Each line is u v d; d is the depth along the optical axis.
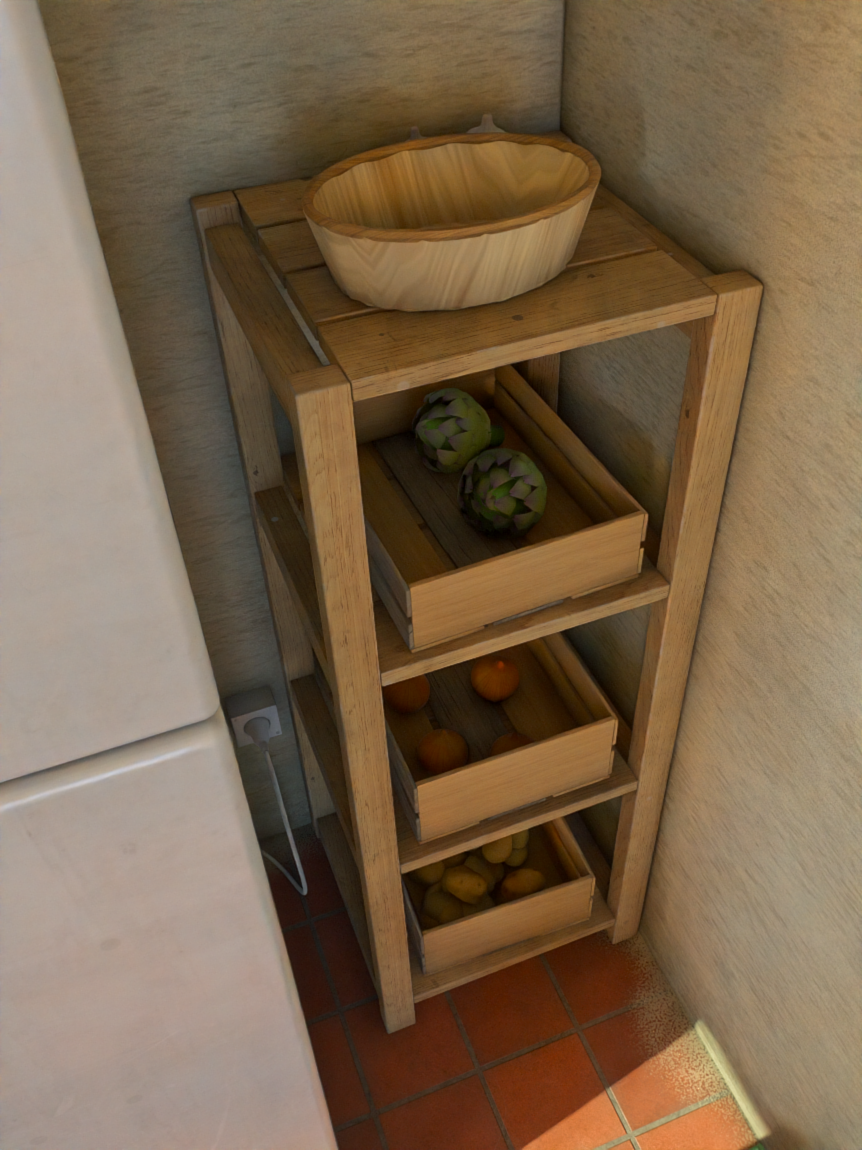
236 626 1.491
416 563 1.165
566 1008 1.596
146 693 0.586
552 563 1.073
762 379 0.962
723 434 1.012
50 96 0.383
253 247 1.146
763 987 1.309
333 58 1.052
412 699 1.433
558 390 1.398
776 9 0.813
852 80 0.759
